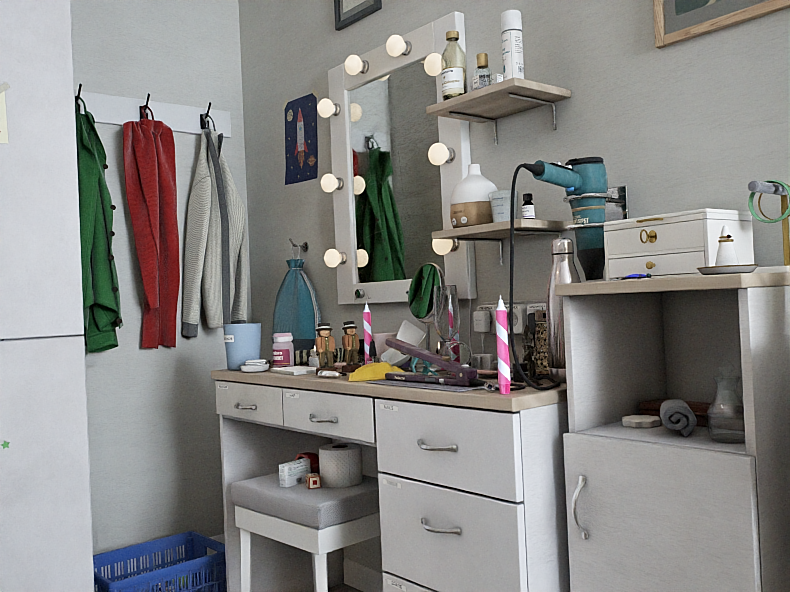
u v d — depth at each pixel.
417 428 1.573
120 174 2.711
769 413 1.182
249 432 2.358
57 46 2.083
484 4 2.008
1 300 1.970
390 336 2.145
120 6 2.734
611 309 1.494
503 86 1.696
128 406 2.699
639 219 1.439
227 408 2.230
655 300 1.596
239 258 2.869
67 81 2.097
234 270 2.864
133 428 2.707
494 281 2.008
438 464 1.526
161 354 2.783
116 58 2.718
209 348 2.905
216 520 2.898
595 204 1.612
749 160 1.479
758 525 1.150
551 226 1.733
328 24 2.562
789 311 1.241
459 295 2.059
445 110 1.868
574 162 1.616
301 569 2.459
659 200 1.630
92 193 2.501
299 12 2.698
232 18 3.021
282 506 1.920
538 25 1.871
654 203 1.640
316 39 2.620
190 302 2.772
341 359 2.280
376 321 2.404
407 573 1.611
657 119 1.629
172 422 2.801
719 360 1.518
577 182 1.591
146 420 2.739
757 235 1.471
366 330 2.177
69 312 2.077
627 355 1.523
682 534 1.226
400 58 2.222
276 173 2.850
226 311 2.768
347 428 1.766
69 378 2.071
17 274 1.997
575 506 1.349
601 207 1.619
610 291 1.318
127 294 2.711
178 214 2.846
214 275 2.781
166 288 2.750
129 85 2.744
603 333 1.475
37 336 2.023
